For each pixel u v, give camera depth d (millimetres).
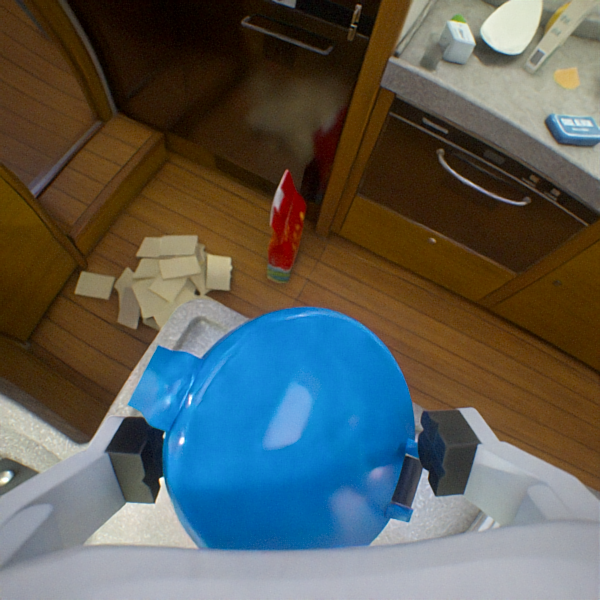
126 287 1460
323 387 90
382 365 104
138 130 1611
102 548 50
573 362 1741
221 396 79
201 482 75
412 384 1575
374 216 1479
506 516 81
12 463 620
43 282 1285
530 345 1734
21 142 1490
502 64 1025
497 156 1008
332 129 1201
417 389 1570
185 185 1751
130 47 1225
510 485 79
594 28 1117
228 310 588
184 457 75
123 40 1210
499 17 1063
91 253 1559
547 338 1655
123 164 1536
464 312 1740
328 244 1759
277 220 1273
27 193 1029
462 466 89
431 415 98
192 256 1539
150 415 78
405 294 1726
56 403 727
